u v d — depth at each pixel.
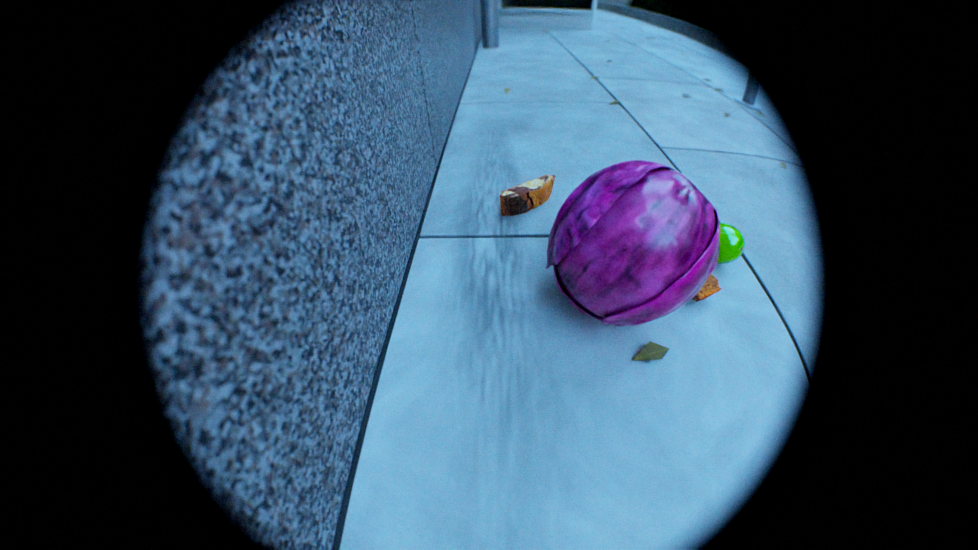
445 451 0.242
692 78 1.037
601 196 0.232
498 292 0.353
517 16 2.130
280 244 0.159
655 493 0.209
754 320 0.305
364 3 0.234
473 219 0.452
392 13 0.303
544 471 0.228
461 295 0.353
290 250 0.168
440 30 0.560
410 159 0.398
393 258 0.338
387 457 0.240
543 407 0.262
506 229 0.432
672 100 0.820
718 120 0.717
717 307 0.321
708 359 0.280
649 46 1.555
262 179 0.143
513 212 0.447
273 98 0.144
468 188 0.512
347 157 0.231
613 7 3.816
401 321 0.332
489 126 0.696
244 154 0.129
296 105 0.164
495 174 0.539
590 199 0.238
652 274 0.218
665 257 0.211
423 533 0.202
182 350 0.099
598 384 0.273
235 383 0.126
